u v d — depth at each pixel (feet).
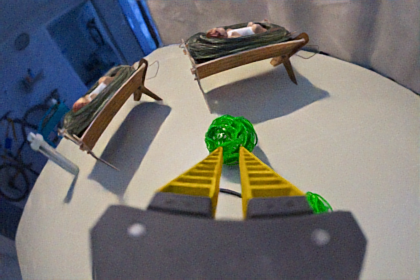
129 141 0.976
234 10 1.273
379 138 0.527
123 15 5.550
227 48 0.637
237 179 0.652
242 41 0.631
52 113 3.136
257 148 0.719
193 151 0.799
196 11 1.514
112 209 0.178
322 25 0.940
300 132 0.707
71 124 0.590
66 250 0.527
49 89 5.172
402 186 0.331
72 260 0.483
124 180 0.787
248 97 0.948
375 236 0.293
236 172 0.673
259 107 0.875
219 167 0.373
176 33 1.924
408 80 0.561
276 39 0.641
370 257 0.249
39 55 3.856
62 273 0.404
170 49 1.996
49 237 0.590
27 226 0.668
